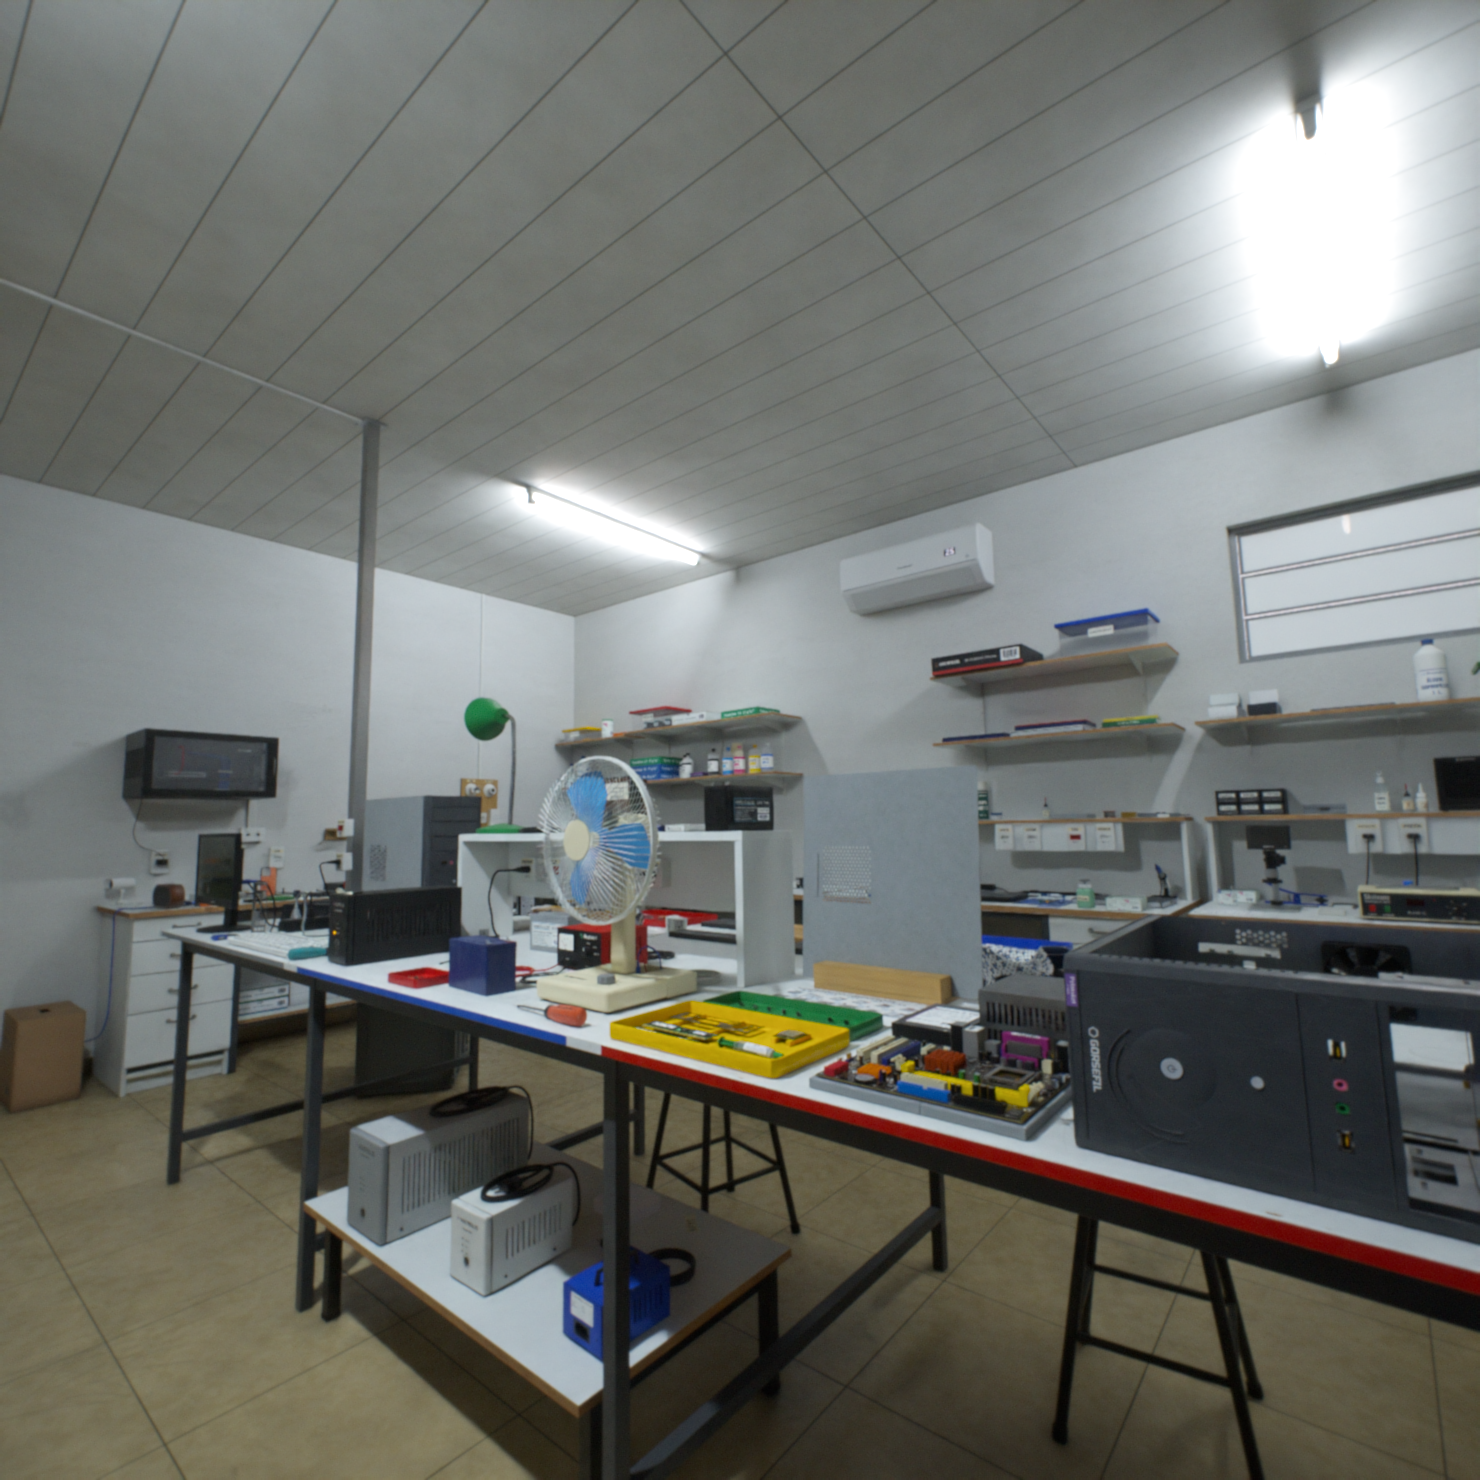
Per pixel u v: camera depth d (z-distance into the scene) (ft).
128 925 11.058
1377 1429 4.538
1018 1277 6.111
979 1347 5.304
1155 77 5.714
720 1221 5.402
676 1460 3.869
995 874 12.351
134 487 12.148
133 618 12.743
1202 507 10.843
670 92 5.768
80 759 12.066
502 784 17.902
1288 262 7.641
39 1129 9.555
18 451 10.958
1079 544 11.892
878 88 5.764
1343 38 5.450
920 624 13.545
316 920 8.048
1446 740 9.025
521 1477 4.300
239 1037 13.386
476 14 5.194
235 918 8.162
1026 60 5.570
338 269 7.523
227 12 5.156
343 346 8.714
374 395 9.701
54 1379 5.140
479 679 17.666
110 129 5.994
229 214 6.834
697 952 6.203
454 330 8.468
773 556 15.733
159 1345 5.466
